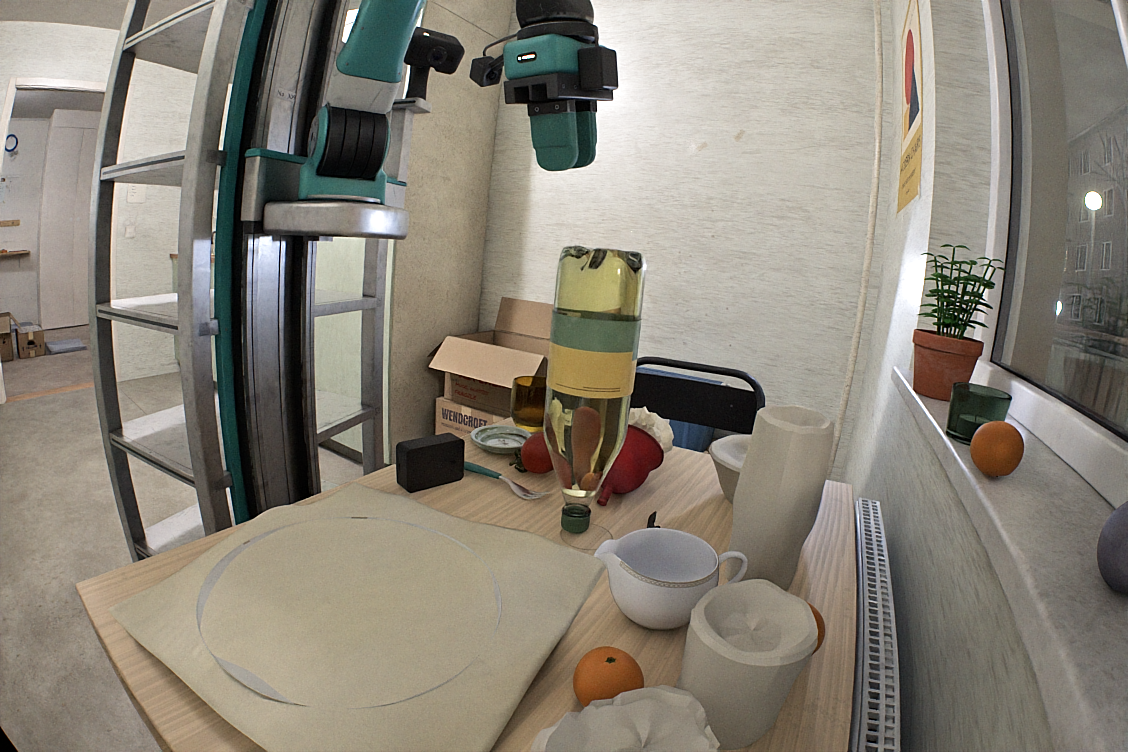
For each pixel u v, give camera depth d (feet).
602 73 1.230
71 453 5.390
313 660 0.948
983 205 2.563
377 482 2.026
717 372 4.315
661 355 6.775
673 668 1.162
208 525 2.232
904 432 2.688
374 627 1.119
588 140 1.414
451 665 1.020
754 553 1.485
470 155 7.091
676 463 2.585
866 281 5.083
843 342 5.714
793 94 5.553
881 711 1.056
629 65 6.420
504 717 0.925
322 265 6.861
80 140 11.698
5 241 10.624
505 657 1.079
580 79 1.260
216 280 2.155
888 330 4.145
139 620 0.911
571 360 1.618
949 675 1.016
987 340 2.534
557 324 1.648
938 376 2.105
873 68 5.053
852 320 5.636
